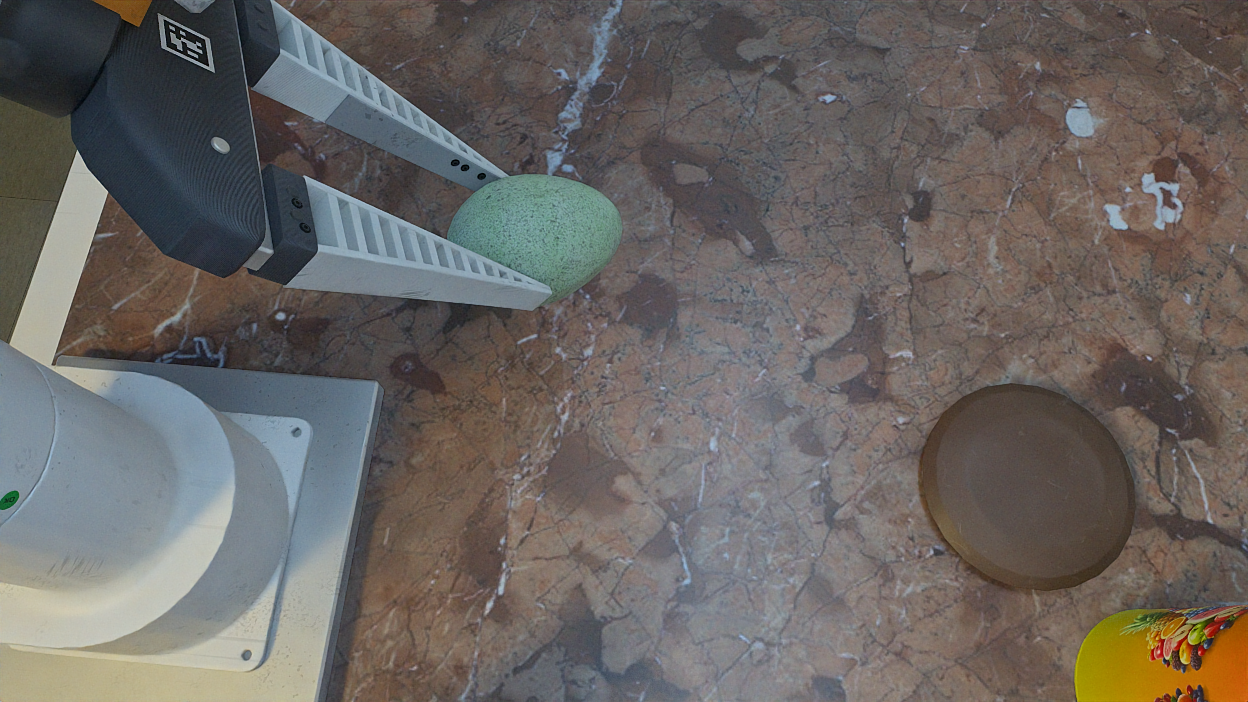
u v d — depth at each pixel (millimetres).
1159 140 574
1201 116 580
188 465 409
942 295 537
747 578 480
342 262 293
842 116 582
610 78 593
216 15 307
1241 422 508
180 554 398
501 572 482
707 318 533
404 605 477
